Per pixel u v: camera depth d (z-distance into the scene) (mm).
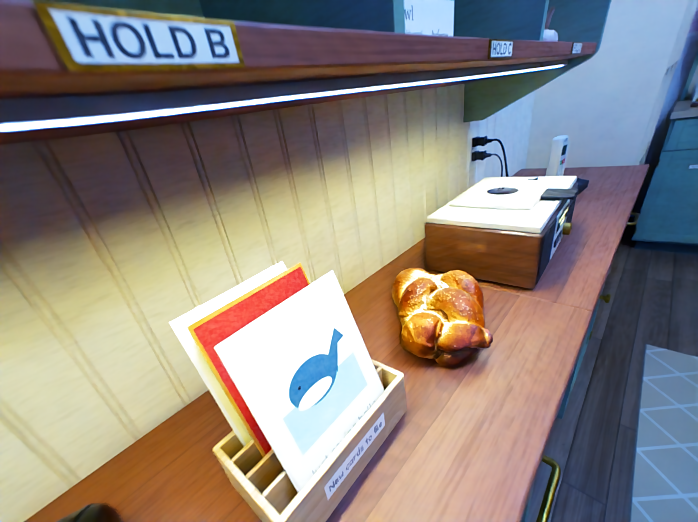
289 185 471
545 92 1178
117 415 368
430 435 328
